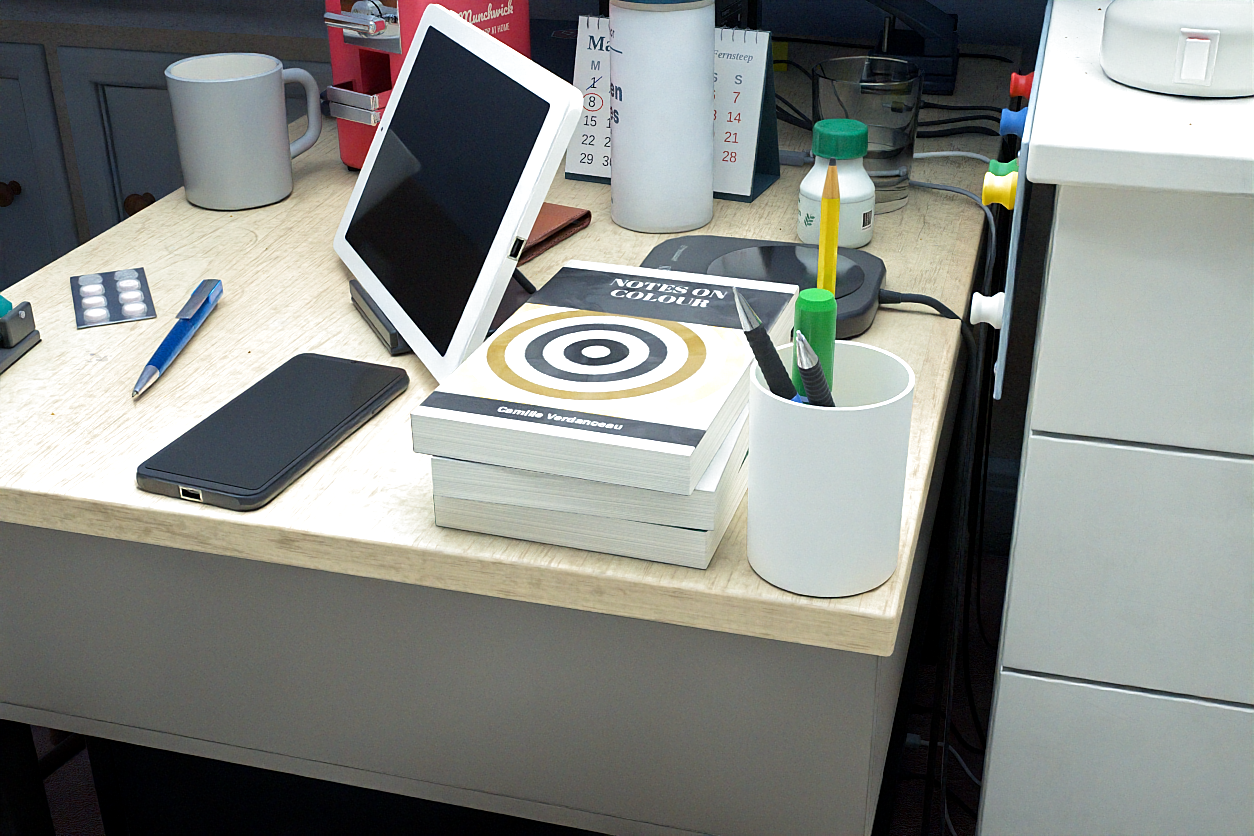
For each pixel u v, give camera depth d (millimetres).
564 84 774
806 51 1511
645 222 1041
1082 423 756
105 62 2052
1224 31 725
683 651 673
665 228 1041
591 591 667
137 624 758
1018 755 854
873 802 725
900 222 1061
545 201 1107
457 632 704
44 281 975
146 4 1978
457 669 714
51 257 2245
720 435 677
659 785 711
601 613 676
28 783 908
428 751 742
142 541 727
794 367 624
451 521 694
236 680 756
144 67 2039
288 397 799
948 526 1710
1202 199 693
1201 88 738
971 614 1895
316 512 710
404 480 737
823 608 639
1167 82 743
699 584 653
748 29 1082
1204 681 801
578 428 654
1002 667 837
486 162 826
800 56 1492
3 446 772
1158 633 796
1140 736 827
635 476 644
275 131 1086
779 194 1117
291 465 733
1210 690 803
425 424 668
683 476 637
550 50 1435
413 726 737
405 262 886
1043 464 772
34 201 2208
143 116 2095
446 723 731
